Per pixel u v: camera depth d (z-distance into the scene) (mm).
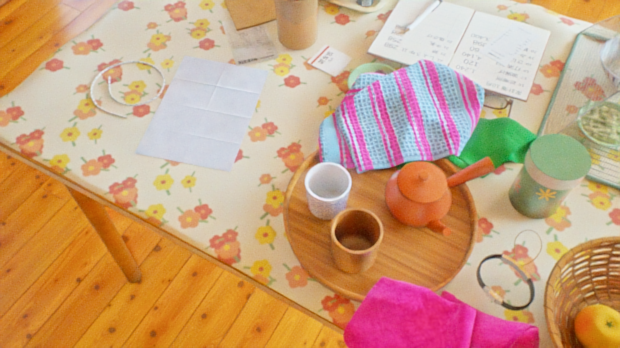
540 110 1006
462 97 972
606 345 734
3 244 1635
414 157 907
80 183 922
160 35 1115
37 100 1013
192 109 1009
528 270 837
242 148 962
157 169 937
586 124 968
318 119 998
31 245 1632
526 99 992
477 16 1131
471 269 837
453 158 923
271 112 1007
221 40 1109
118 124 991
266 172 934
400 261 836
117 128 986
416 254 842
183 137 974
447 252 844
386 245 850
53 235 1649
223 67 1068
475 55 1058
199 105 1015
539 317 799
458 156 938
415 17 1125
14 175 1765
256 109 1011
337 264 807
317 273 824
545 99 1020
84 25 2142
